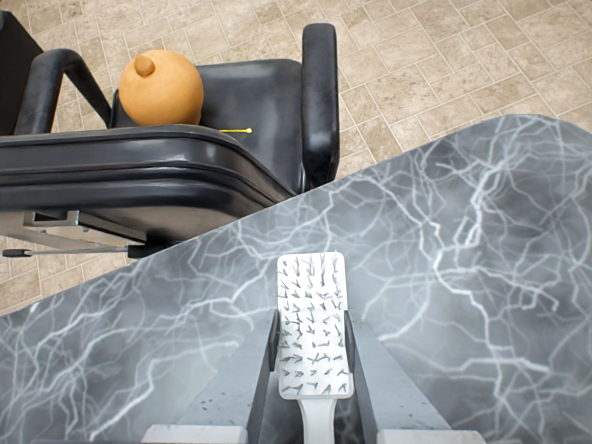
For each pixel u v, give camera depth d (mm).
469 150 224
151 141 364
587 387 176
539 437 172
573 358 181
